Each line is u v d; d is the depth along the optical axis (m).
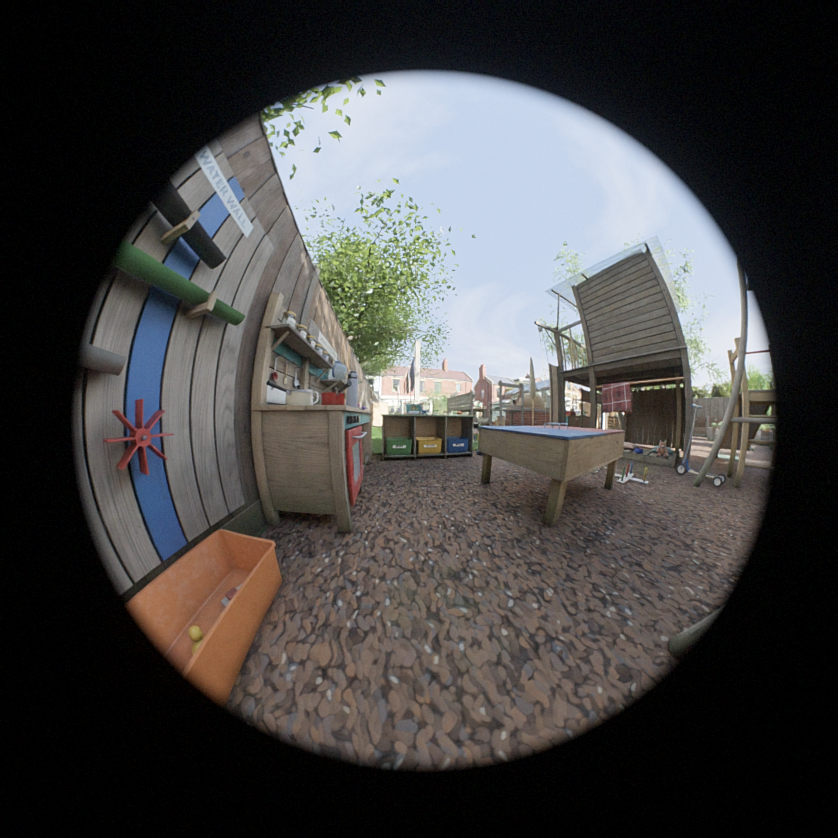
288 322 0.617
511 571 0.436
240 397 0.488
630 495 0.680
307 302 0.926
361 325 3.206
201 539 0.208
